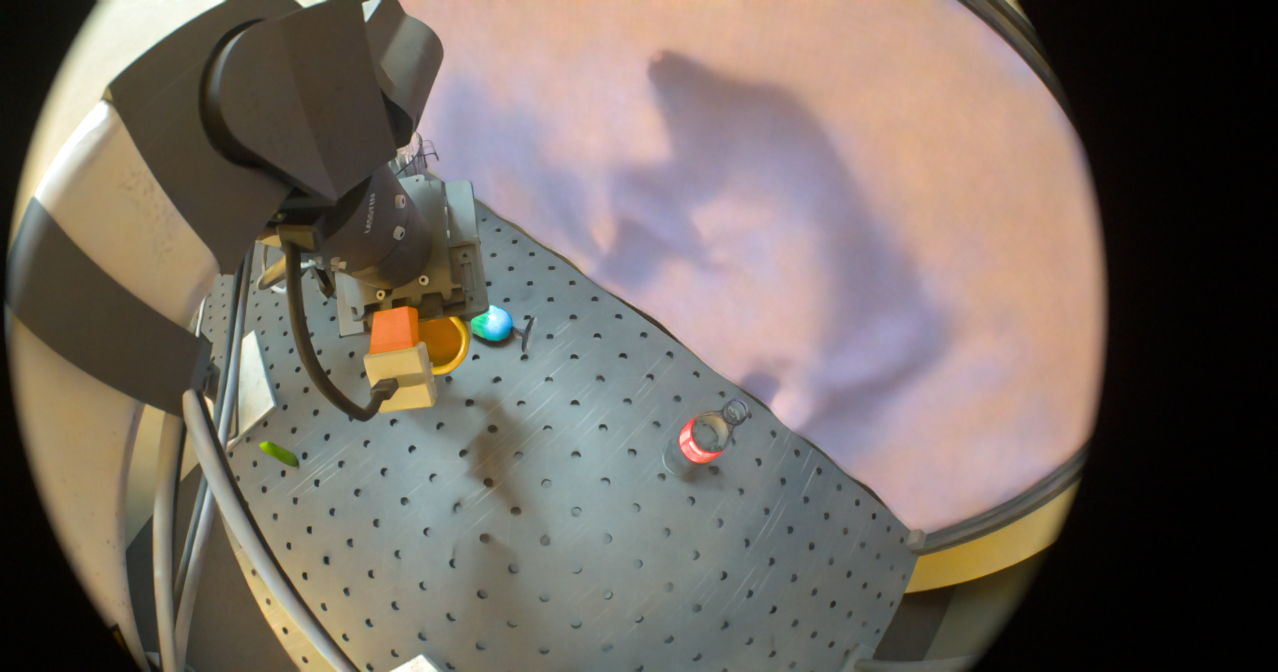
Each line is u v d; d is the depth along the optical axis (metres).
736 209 0.319
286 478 0.359
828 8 0.128
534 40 0.354
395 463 0.394
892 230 0.194
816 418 0.363
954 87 0.081
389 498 0.364
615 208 0.446
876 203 0.195
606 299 0.564
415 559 0.318
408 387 0.179
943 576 0.227
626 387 0.467
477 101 0.521
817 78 0.177
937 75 0.089
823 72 0.170
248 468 0.355
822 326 0.305
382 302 0.201
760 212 0.297
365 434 0.416
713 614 0.267
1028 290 0.076
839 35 0.138
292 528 0.314
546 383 0.485
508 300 0.573
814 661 0.178
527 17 0.334
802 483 0.359
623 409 0.447
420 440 0.417
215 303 0.566
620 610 0.284
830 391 0.327
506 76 0.438
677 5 0.219
